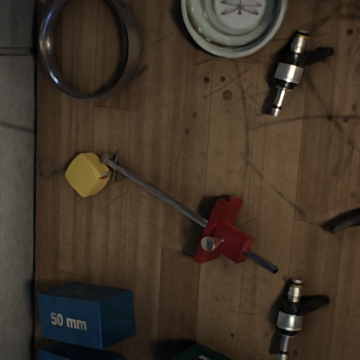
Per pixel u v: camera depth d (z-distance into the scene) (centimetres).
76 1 72.9
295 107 61.3
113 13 70.5
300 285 62.9
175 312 72.2
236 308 68.0
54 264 80.7
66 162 77.2
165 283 72.3
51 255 80.7
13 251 81.9
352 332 61.7
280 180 63.3
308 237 62.6
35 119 80.9
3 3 74.6
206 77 65.7
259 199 64.7
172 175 69.7
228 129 65.4
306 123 61.0
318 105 60.2
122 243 74.6
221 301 68.8
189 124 67.6
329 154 60.3
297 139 61.7
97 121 73.9
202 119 66.7
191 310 71.0
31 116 80.4
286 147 62.4
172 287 71.9
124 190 73.3
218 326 69.5
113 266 75.8
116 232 74.8
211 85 65.6
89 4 72.0
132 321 74.9
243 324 67.8
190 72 66.7
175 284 71.6
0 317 82.2
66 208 78.3
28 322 85.8
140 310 74.7
